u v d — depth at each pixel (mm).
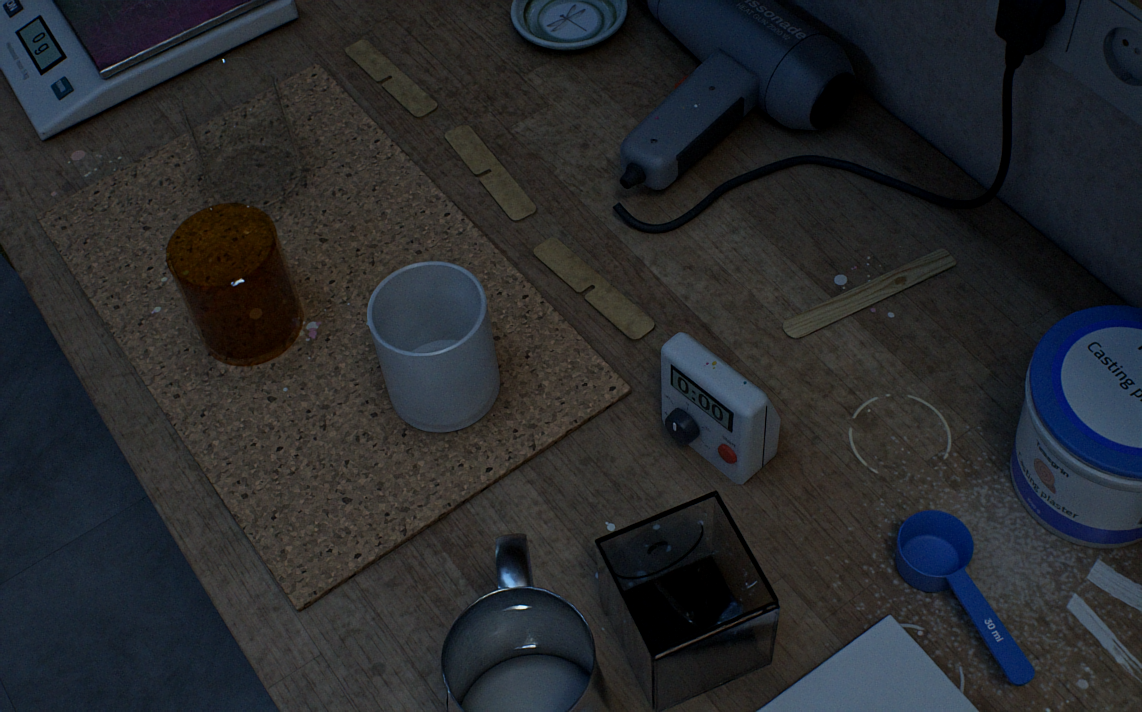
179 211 1028
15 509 1952
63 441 2018
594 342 938
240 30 1124
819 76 988
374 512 863
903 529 811
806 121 1007
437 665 805
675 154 969
